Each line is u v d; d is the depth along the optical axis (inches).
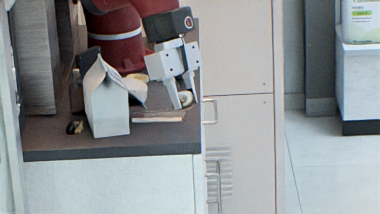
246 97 131.69
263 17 127.22
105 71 87.39
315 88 188.00
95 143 88.44
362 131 180.46
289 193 162.43
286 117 191.50
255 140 133.98
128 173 88.54
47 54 93.11
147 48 111.58
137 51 105.50
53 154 88.23
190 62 85.98
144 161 87.96
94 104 88.50
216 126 133.65
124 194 89.39
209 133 134.13
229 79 130.90
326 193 161.29
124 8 103.35
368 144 177.10
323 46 184.64
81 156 88.09
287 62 191.46
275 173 135.93
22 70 93.94
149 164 88.04
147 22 84.64
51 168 88.96
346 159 172.24
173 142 87.15
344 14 173.30
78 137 90.02
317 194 161.25
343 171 168.07
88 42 106.24
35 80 94.23
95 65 91.61
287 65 191.69
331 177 166.40
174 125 90.62
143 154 87.54
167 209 89.63
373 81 175.35
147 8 84.18
